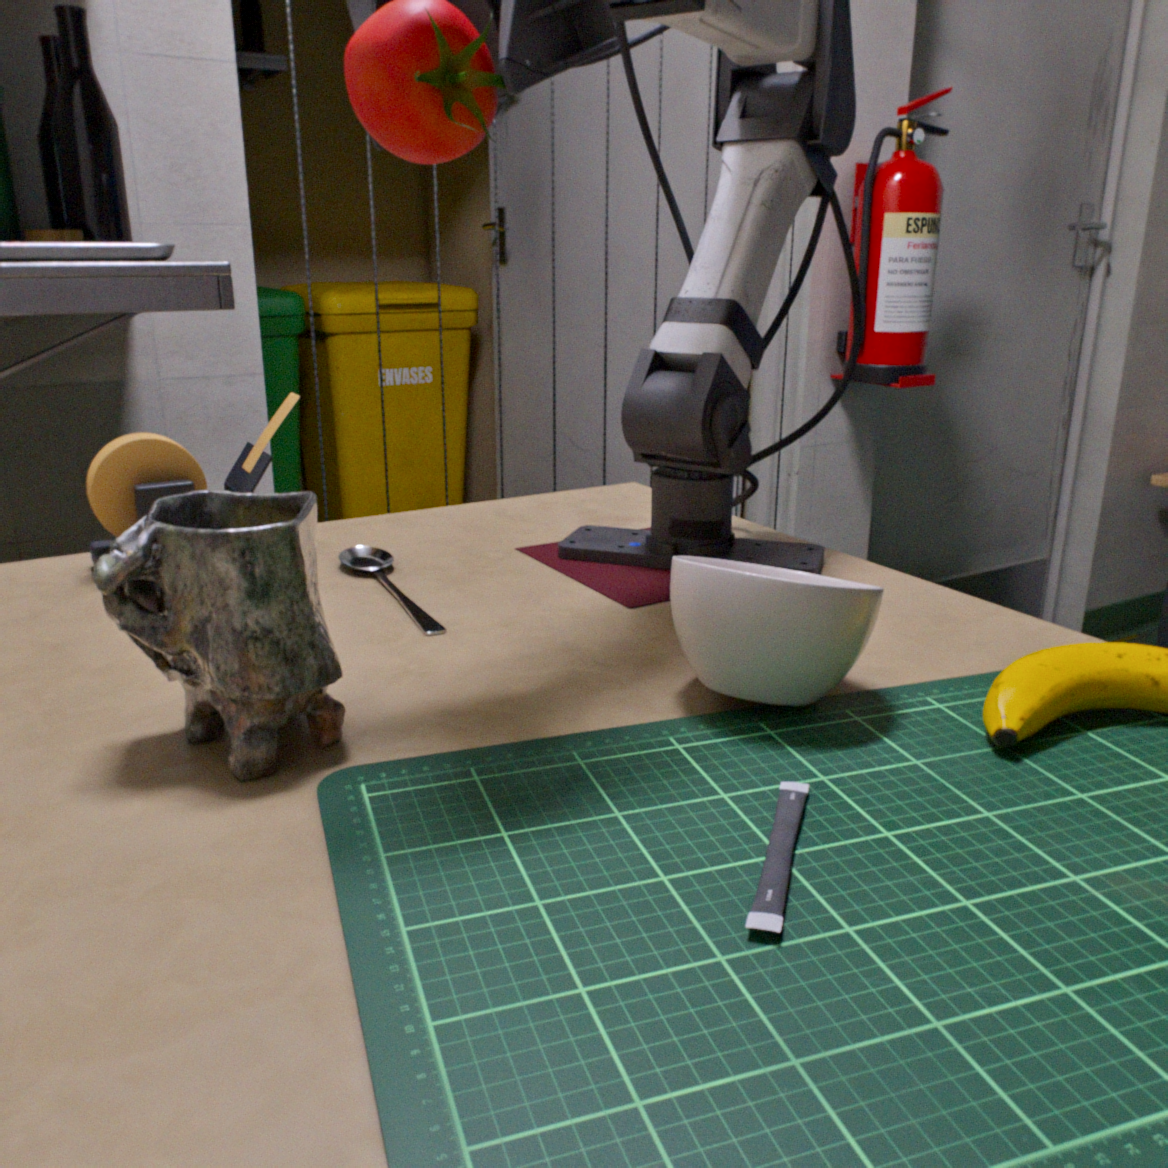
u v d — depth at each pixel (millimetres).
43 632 660
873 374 1903
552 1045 317
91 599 722
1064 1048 316
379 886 395
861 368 1915
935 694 566
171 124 1340
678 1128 287
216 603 463
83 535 1417
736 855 416
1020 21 2183
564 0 449
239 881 402
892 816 444
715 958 356
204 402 1451
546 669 604
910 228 1818
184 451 764
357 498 3065
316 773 485
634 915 378
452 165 3242
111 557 474
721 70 809
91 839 430
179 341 1413
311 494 517
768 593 496
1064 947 361
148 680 588
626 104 2238
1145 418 2599
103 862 414
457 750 502
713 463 766
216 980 348
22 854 420
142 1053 316
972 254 2293
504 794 462
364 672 599
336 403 2950
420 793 462
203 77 1344
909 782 473
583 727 531
